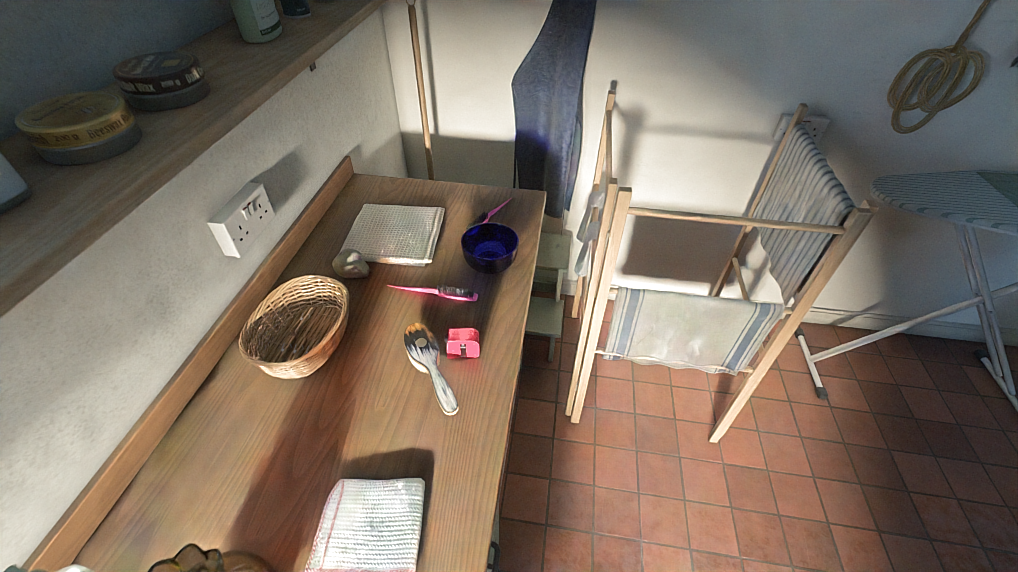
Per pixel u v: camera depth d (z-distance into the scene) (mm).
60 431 690
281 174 1147
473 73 1711
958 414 1948
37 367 649
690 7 1471
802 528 1627
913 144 1656
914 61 1440
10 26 577
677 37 1533
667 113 1706
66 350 685
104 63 693
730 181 1853
